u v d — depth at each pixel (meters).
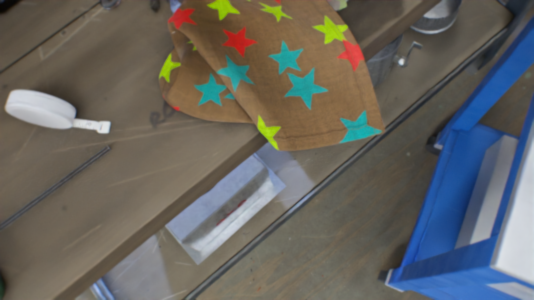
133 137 0.422
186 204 0.430
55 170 0.418
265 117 0.400
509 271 0.443
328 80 0.421
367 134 0.406
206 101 0.410
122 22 0.459
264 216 1.008
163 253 0.999
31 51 0.459
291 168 1.035
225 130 0.418
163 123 0.424
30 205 0.401
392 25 0.439
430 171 1.222
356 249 1.176
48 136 0.428
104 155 0.419
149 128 0.424
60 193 0.411
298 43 0.422
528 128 0.510
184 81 0.397
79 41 0.456
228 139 0.415
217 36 0.422
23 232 0.403
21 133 0.431
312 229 1.199
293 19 0.404
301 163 1.037
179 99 0.405
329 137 0.407
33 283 0.389
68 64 0.449
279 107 0.409
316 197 1.222
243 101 0.404
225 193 0.872
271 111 0.404
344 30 0.391
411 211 1.195
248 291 1.164
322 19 0.387
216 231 0.968
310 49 0.420
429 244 0.956
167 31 0.453
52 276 0.390
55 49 0.455
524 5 1.013
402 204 1.202
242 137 0.415
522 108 1.256
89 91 0.439
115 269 0.996
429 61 1.089
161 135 0.421
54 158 0.421
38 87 0.444
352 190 1.221
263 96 0.407
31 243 0.400
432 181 1.009
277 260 1.181
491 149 0.962
